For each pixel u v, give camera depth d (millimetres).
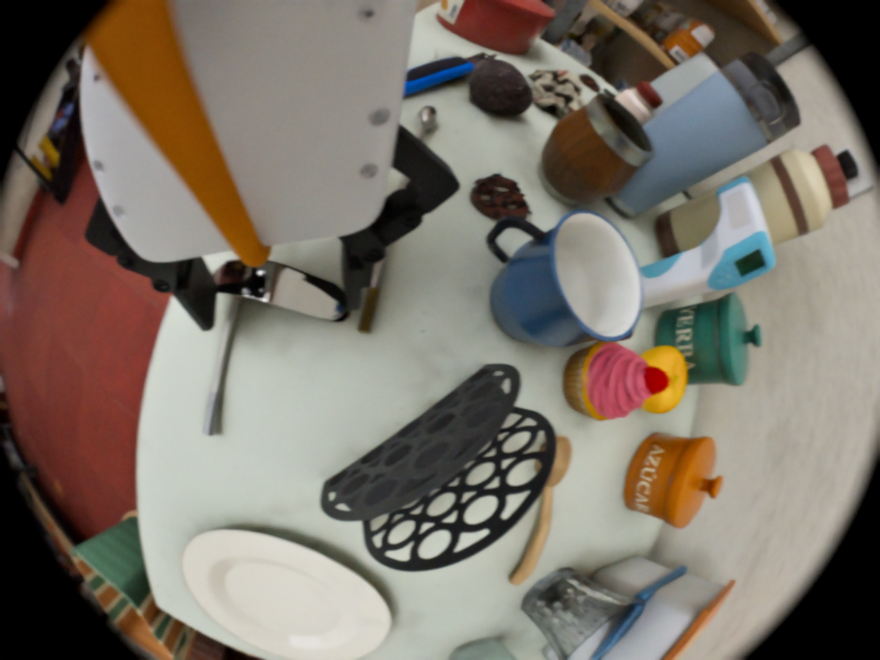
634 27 268
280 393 154
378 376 174
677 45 250
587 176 191
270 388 153
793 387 141
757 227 112
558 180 217
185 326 139
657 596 114
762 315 216
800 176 83
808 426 99
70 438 355
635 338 249
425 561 94
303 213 78
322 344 167
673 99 220
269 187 64
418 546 106
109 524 341
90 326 533
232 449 137
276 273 122
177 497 112
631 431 231
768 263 115
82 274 525
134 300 648
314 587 125
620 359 173
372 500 157
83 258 530
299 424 154
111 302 598
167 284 85
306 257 173
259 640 82
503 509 104
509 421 194
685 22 199
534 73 274
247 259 70
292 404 155
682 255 195
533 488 106
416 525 124
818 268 120
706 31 165
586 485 206
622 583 157
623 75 678
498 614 159
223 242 74
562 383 213
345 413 164
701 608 64
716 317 186
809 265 136
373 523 154
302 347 163
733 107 94
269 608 106
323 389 163
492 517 103
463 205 214
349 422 164
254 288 118
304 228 85
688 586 108
